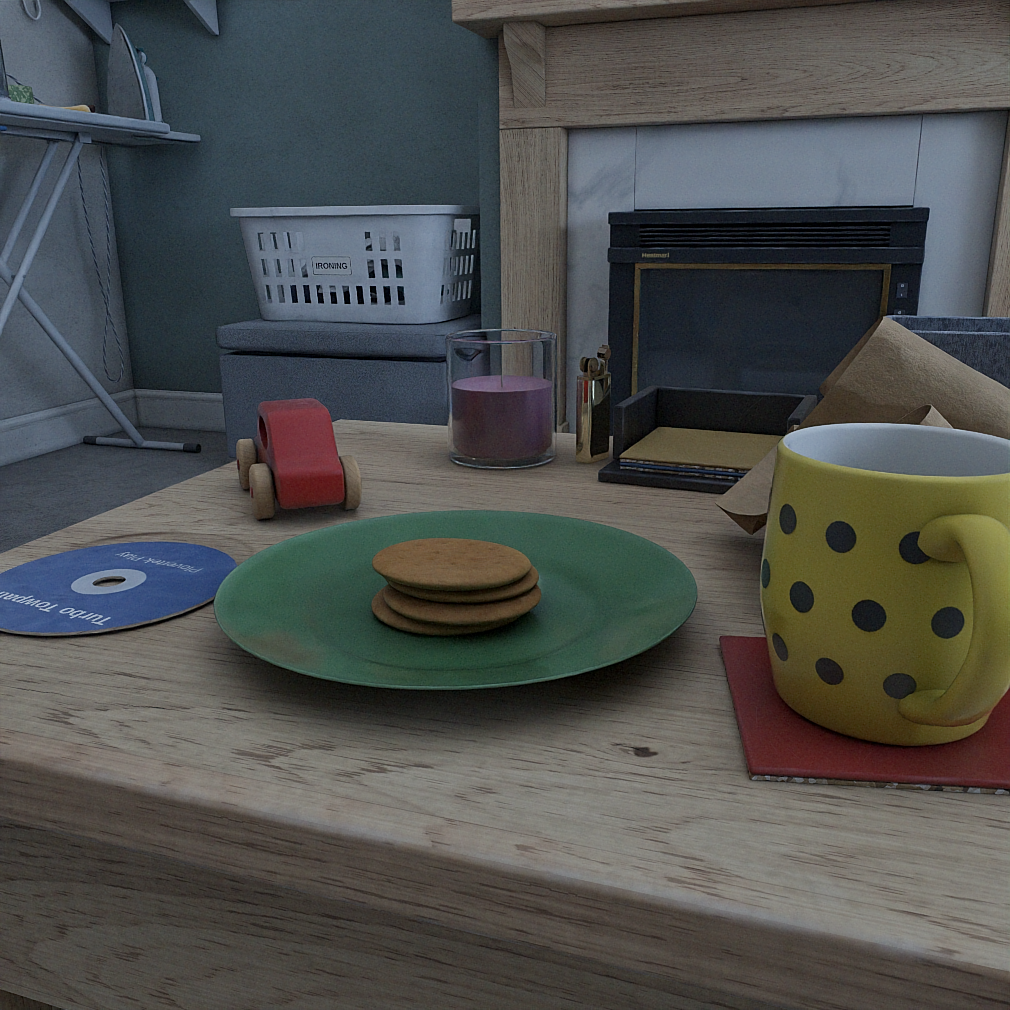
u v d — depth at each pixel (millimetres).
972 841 265
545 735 323
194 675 369
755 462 610
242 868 292
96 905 376
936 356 403
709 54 1887
